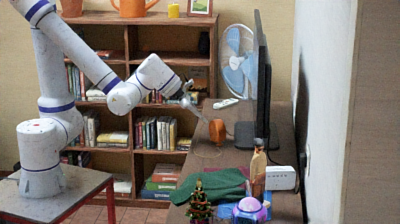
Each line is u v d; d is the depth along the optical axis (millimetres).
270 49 3474
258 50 2005
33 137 2294
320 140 1577
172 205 1932
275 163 2230
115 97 2208
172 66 3553
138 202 3603
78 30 3320
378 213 1059
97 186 2463
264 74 2021
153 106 3374
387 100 986
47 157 2342
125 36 3251
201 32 3418
